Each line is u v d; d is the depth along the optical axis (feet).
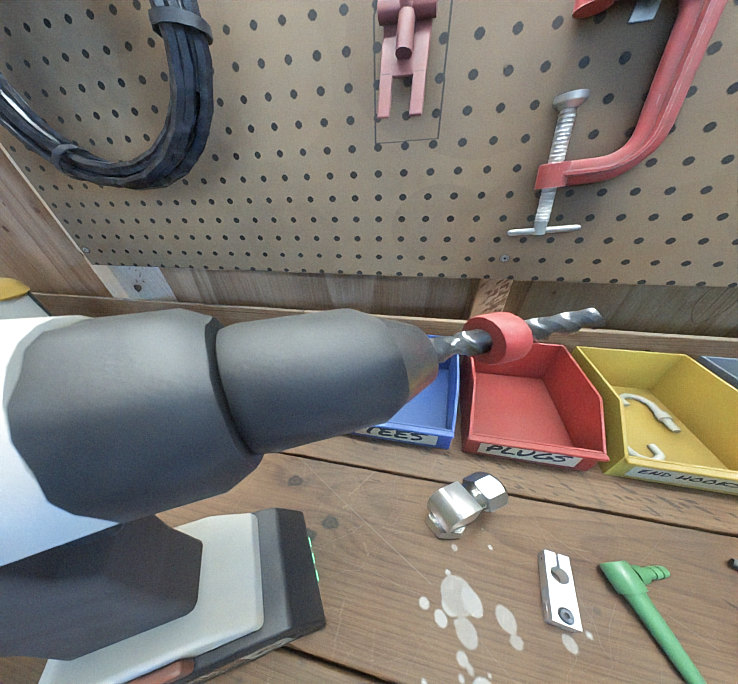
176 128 0.792
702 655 0.515
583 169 0.744
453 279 1.402
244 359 0.176
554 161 0.758
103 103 0.948
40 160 1.140
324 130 0.866
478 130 0.788
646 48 0.633
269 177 0.993
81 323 0.181
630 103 0.693
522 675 0.498
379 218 1.007
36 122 0.920
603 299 1.309
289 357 0.182
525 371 1.262
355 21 0.700
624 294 1.274
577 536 0.698
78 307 1.737
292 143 0.908
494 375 1.307
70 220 1.313
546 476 0.847
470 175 0.863
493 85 0.723
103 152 1.061
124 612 0.318
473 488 0.659
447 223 0.969
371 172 0.915
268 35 0.751
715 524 0.715
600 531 0.707
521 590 0.605
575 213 0.870
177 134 0.805
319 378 0.182
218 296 1.829
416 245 1.043
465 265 1.054
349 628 0.557
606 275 0.971
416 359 0.222
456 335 0.296
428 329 1.273
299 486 0.835
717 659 0.510
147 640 0.376
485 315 0.291
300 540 0.605
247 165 0.982
